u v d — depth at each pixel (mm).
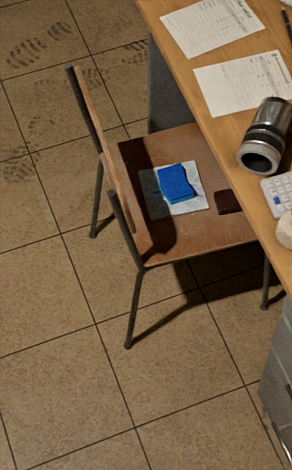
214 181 2163
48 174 2720
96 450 2264
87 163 2742
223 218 2106
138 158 2200
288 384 1842
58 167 2734
